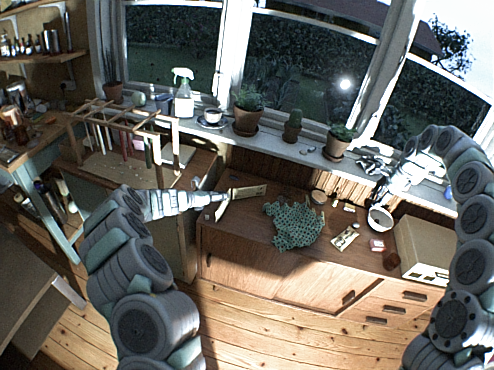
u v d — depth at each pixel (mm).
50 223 1075
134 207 416
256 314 1367
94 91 1133
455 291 229
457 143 343
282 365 1145
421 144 471
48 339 972
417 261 763
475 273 209
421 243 833
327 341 1271
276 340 1256
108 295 264
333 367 1146
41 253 1358
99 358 995
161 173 826
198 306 1352
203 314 1320
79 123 1128
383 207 1106
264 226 952
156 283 282
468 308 195
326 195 1163
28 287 808
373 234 1000
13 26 890
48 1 627
